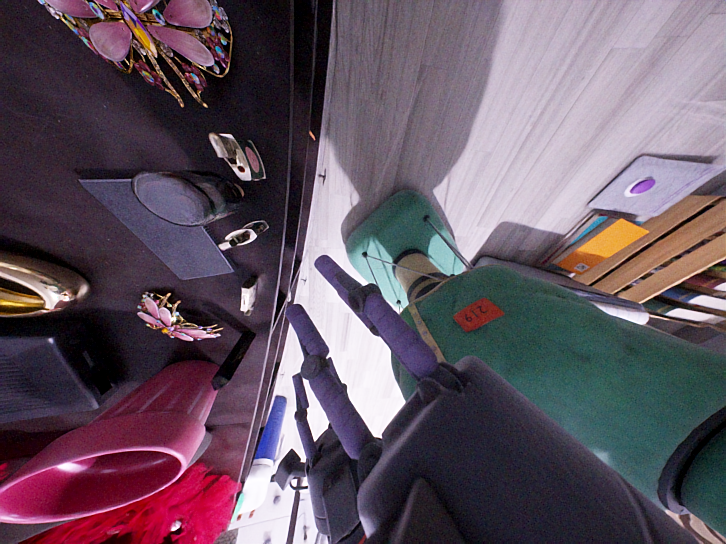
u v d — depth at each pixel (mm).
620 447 252
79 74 203
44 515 314
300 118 326
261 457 1286
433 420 66
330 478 239
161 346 362
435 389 74
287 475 299
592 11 707
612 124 855
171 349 368
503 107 770
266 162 235
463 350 316
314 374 113
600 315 275
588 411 253
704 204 995
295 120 327
